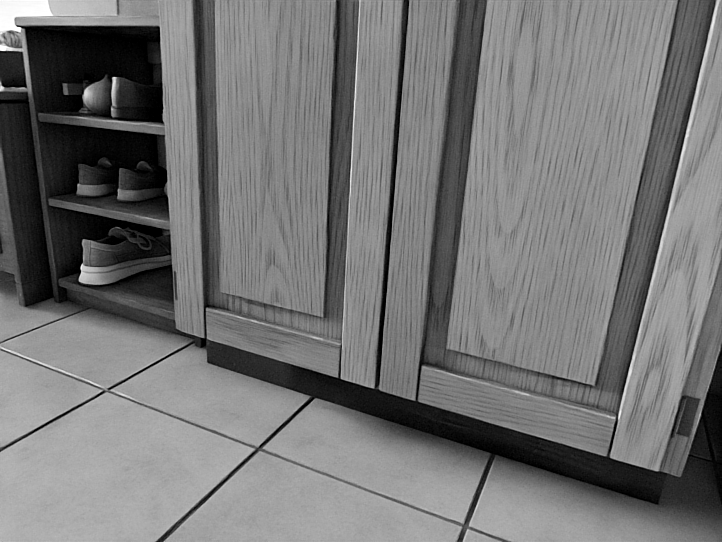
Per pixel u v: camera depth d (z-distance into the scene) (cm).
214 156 77.6
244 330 82.8
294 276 76.3
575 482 76.0
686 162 52.4
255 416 86.7
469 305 66.3
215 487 71.3
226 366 99.8
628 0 51.0
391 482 74.0
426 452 80.6
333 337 77.2
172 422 83.8
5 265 119.7
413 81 61.6
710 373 58.3
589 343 61.3
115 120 101.5
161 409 87.0
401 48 61.4
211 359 100.9
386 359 73.2
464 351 68.3
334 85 66.9
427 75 60.8
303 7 65.1
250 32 69.0
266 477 73.5
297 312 78.7
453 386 70.0
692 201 53.0
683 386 58.1
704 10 49.3
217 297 84.6
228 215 78.4
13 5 152.0
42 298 123.4
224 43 71.1
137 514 65.9
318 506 69.0
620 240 57.1
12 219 113.6
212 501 68.7
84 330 111.4
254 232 77.3
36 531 62.3
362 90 64.5
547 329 63.0
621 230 56.8
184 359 102.6
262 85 70.3
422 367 71.3
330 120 67.7
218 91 73.5
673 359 57.7
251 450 78.7
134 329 113.2
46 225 117.3
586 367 62.2
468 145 61.9
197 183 78.9
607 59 53.1
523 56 56.3
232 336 84.2
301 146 70.3
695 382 59.2
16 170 112.4
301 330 79.2
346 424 86.1
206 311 85.1
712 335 57.2
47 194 115.3
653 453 61.3
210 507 67.7
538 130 57.6
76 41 114.5
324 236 72.5
